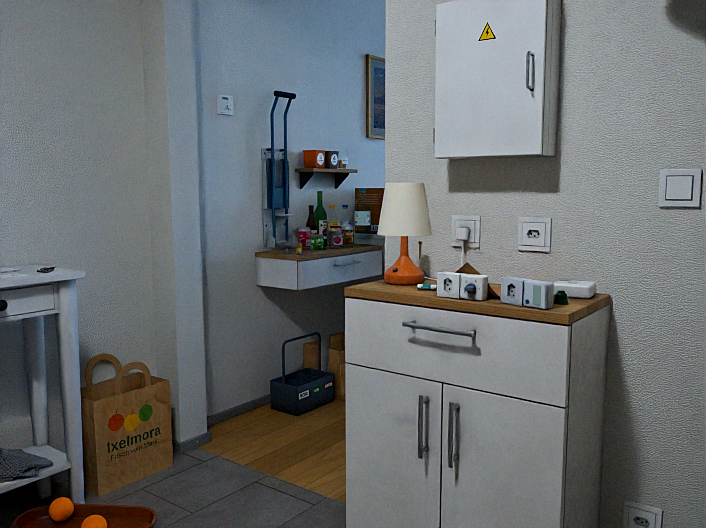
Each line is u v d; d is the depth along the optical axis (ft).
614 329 5.188
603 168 5.114
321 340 12.006
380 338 5.390
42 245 7.668
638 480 5.194
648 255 4.975
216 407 10.052
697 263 4.774
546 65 5.018
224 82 9.704
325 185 11.770
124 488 7.887
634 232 5.021
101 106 8.141
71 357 6.960
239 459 8.715
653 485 5.127
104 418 7.677
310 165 11.021
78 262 8.048
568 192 5.302
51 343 7.845
